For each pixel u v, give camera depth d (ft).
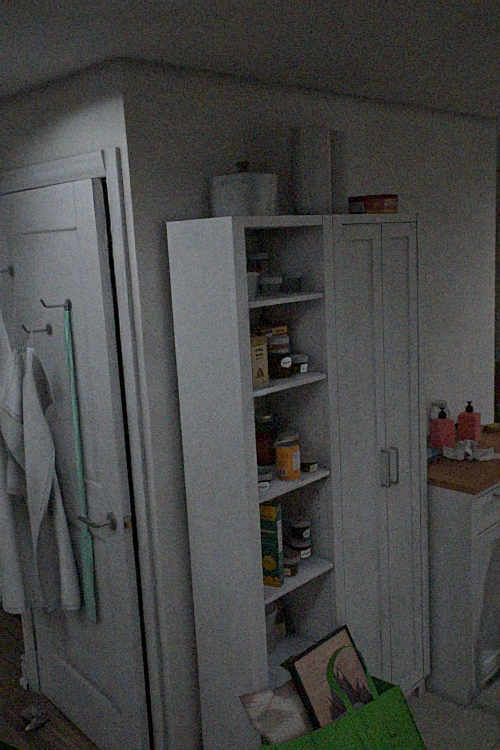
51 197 7.608
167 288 7.230
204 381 6.983
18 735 9.251
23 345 8.028
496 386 22.120
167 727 7.886
